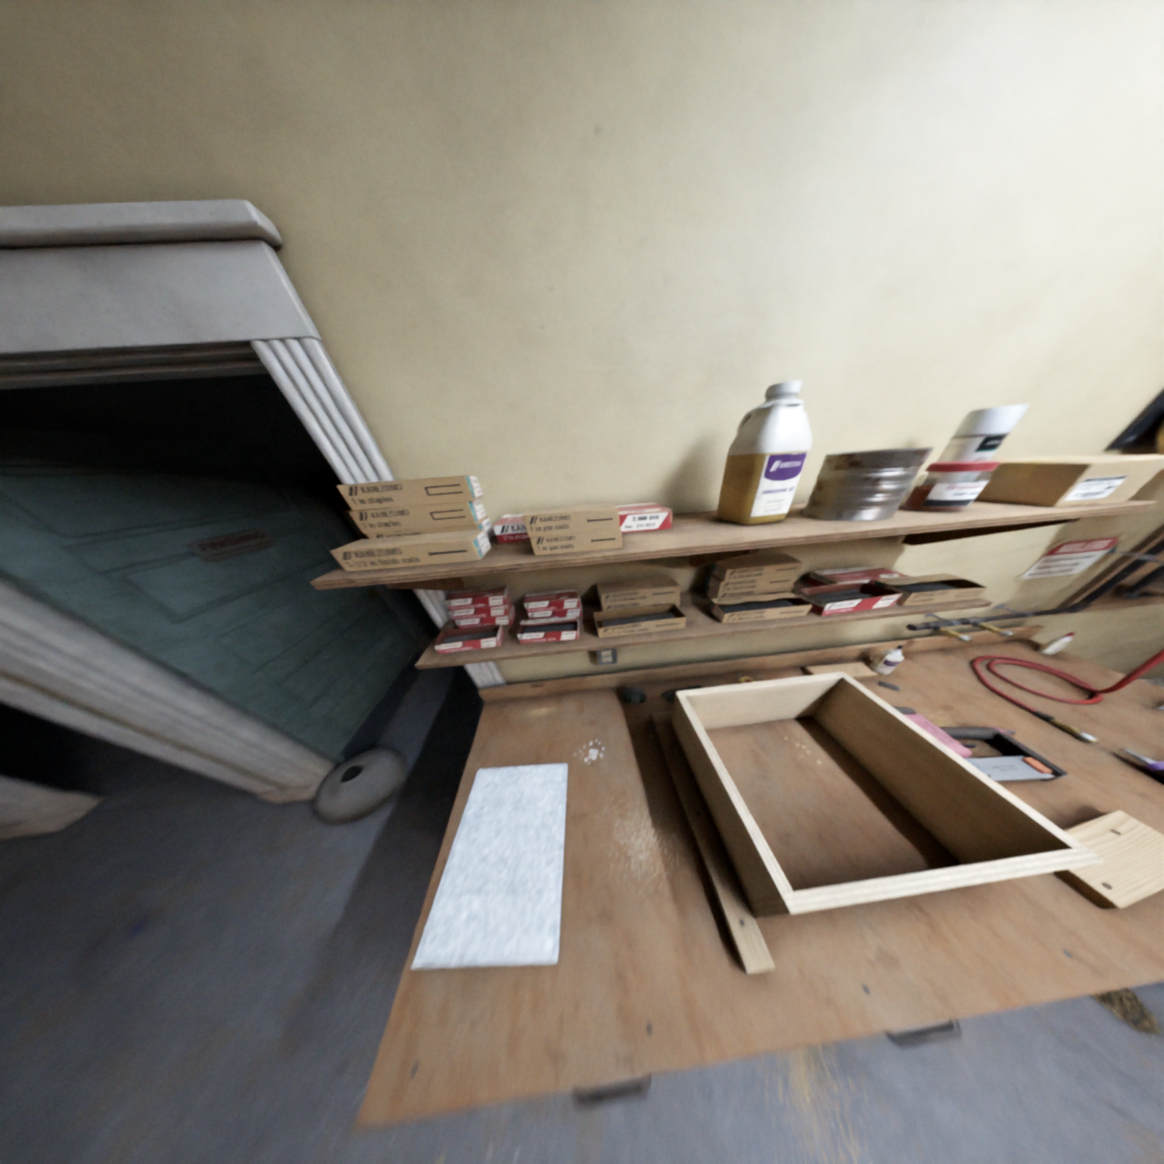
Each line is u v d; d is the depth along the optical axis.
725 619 0.628
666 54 0.303
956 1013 0.386
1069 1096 0.647
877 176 0.368
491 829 0.620
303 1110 0.695
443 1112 0.350
